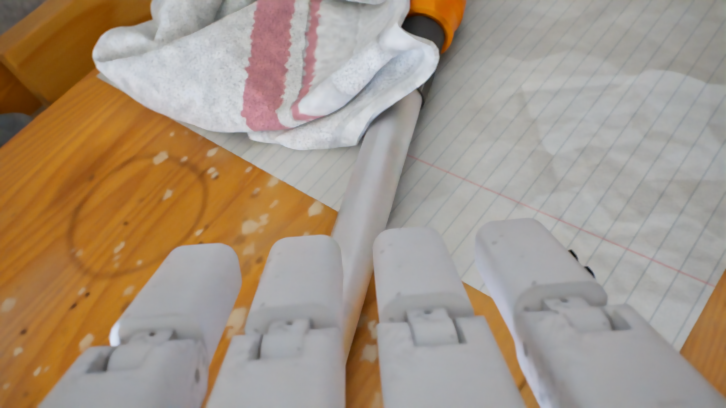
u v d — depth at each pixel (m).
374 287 0.171
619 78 0.193
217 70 0.225
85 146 0.268
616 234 0.157
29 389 0.186
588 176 0.172
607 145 0.177
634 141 0.175
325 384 0.060
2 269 0.229
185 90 0.230
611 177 0.169
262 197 0.210
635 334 0.063
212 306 0.085
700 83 0.182
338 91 0.190
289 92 0.224
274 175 0.215
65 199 0.246
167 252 0.207
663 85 0.186
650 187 0.163
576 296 0.078
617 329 0.068
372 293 0.170
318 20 0.249
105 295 0.202
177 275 0.090
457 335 0.070
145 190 0.233
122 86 0.244
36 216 0.245
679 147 0.169
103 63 0.241
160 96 0.236
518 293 0.079
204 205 0.217
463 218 0.176
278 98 0.220
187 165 0.235
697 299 0.140
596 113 0.187
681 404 0.052
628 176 0.168
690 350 0.133
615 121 0.182
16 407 0.183
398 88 0.183
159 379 0.063
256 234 0.199
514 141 0.190
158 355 0.067
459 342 0.070
